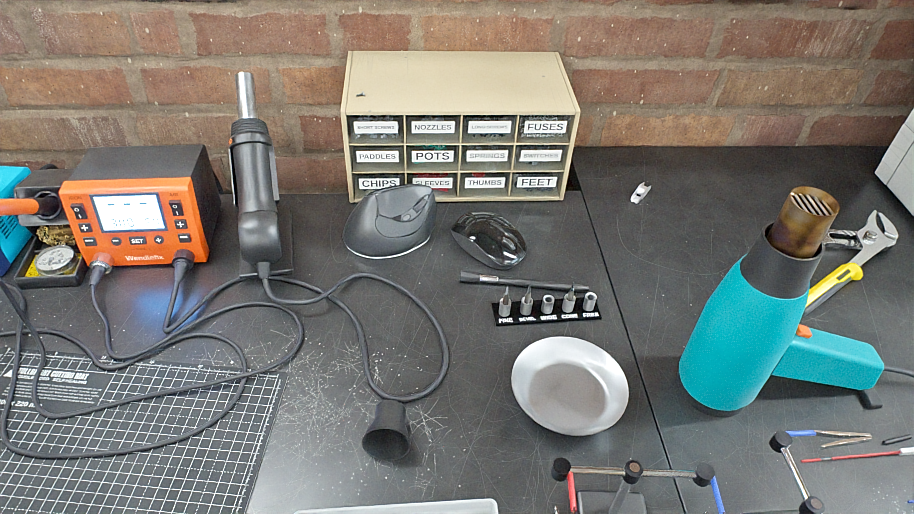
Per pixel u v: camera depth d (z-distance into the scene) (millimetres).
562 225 819
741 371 566
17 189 706
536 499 555
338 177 990
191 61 843
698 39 866
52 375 624
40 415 592
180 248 723
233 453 572
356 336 677
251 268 723
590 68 886
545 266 764
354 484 559
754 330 534
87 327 672
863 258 774
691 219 838
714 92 925
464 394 630
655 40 863
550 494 559
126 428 586
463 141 784
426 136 789
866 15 856
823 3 840
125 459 564
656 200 864
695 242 805
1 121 884
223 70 853
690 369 610
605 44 862
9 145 912
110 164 714
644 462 585
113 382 621
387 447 582
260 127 718
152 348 643
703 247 799
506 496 556
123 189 677
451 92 776
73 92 861
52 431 581
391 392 629
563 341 648
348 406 615
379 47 846
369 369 641
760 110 953
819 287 730
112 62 836
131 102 877
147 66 842
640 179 897
